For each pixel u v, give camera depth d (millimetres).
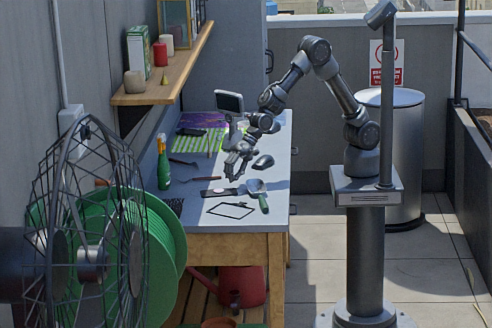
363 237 3811
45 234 1523
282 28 5428
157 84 3164
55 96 2337
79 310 1530
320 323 4093
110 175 2987
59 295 1581
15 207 2001
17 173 2019
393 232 5151
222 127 4252
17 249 1527
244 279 3852
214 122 4334
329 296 4442
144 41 3176
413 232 5150
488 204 4400
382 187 3601
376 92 5072
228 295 3891
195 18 3965
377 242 3831
